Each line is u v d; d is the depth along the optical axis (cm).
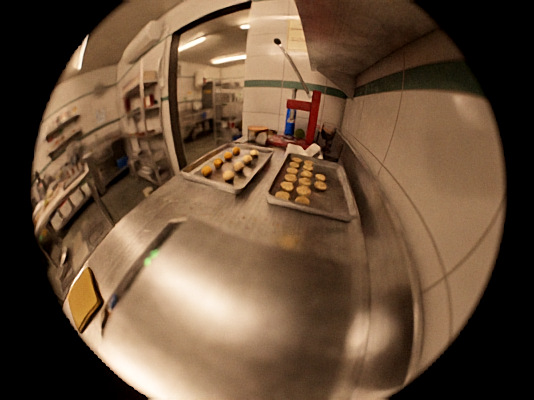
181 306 7.1
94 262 10.3
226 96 256.8
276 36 56.0
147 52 67.6
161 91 101.5
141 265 11.4
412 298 6.6
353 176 42.8
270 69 73.4
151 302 6.3
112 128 143.2
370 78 31.4
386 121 25.0
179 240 12.4
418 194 13.5
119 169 169.6
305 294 9.3
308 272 11.0
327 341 5.6
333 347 5.0
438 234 7.6
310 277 10.6
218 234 13.8
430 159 10.8
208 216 29.0
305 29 18.9
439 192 8.7
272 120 95.6
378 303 12.2
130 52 49.2
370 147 35.3
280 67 70.9
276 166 51.2
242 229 27.2
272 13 42.4
